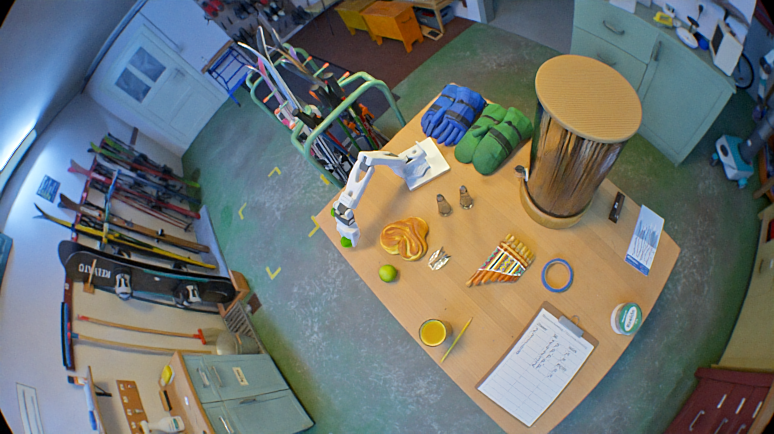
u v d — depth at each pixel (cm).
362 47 263.0
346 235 81.9
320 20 339.7
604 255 62.5
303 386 158.6
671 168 112.5
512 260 73.4
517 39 194.5
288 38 356.0
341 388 150.0
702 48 44.9
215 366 118.6
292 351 170.7
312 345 167.2
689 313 82.0
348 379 150.8
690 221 97.5
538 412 54.3
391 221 91.7
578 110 35.2
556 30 183.3
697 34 43.3
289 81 291.3
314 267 187.1
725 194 82.7
